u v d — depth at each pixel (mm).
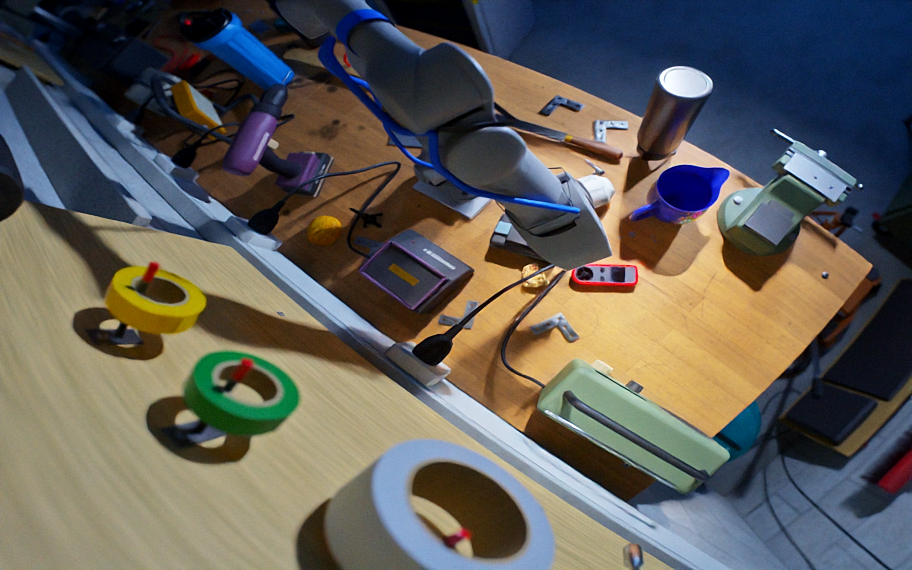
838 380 1143
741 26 1421
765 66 1390
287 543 170
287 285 564
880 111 1233
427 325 743
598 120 692
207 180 918
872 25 1226
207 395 181
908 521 585
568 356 677
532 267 687
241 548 150
